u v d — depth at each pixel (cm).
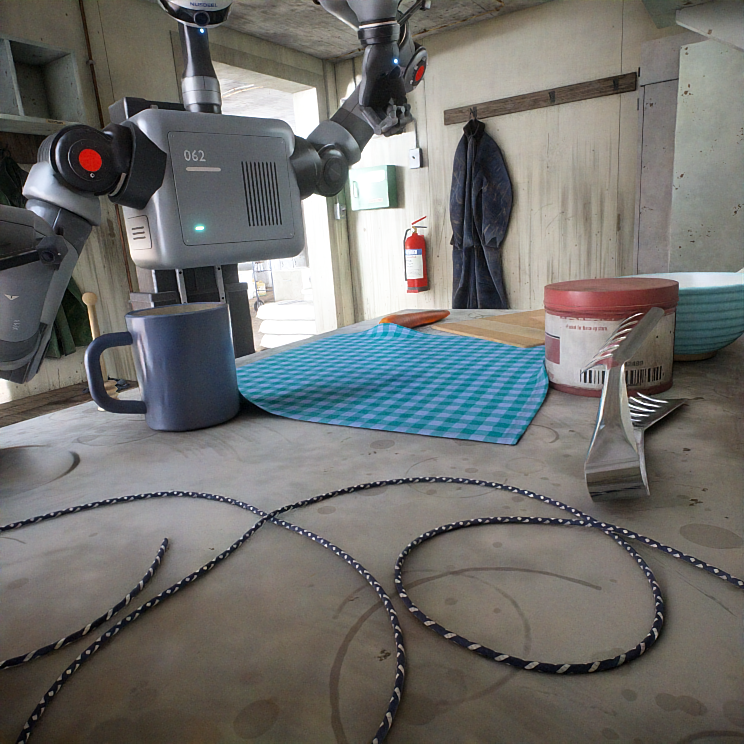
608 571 23.6
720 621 20.3
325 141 109.4
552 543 26.0
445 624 21.2
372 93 91.7
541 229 358.8
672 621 20.5
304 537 28.2
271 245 102.1
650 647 19.3
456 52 361.1
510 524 27.9
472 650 19.7
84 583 25.6
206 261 95.3
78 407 55.5
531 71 339.8
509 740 16.3
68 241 82.3
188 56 94.1
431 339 75.4
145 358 44.1
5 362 70.6
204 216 93.0
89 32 262.0
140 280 113.5
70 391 255.1
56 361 260.4
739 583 21.8
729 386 46.8
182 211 90.5
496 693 17.9
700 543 25.1
